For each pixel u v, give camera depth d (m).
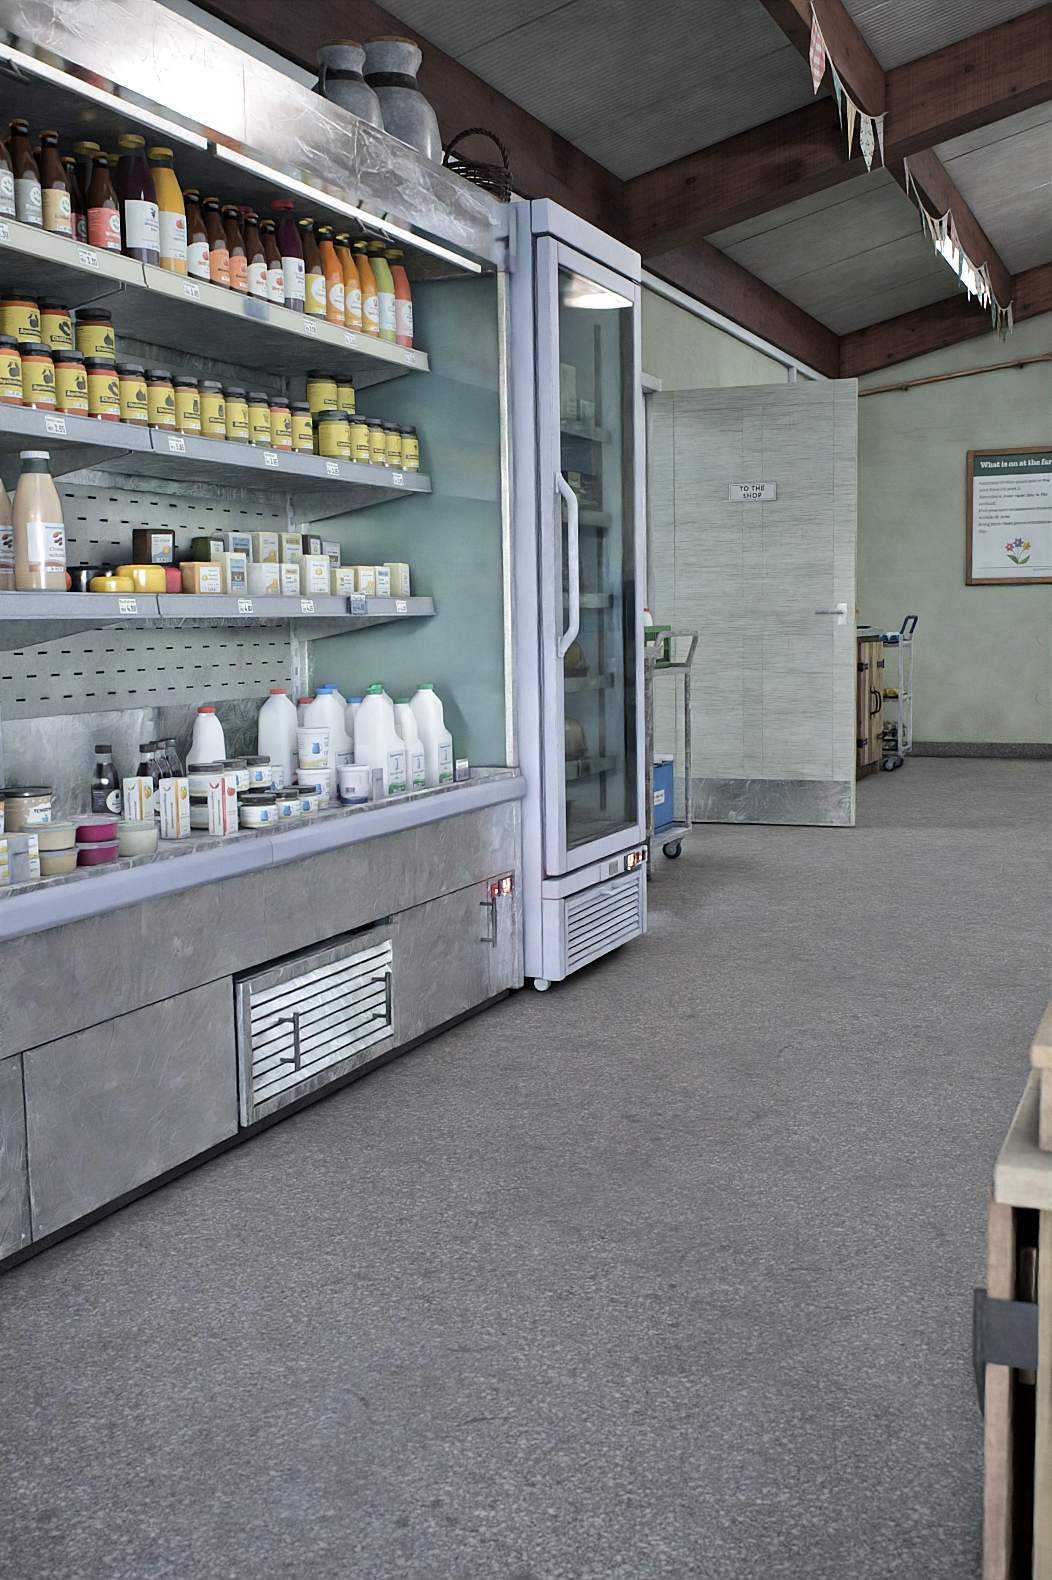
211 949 2.893
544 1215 2.673
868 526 11.088
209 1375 2.124
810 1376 2.092
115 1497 1.830
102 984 2.610
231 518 4.026
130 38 2.580
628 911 4.706
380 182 3.352
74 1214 2.575
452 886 3.807
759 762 7.571
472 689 4.204
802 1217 2.645
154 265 3.058
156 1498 1.827
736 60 5.989
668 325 7.766
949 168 7.908
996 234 9.344
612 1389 2.066
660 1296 2.347
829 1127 3.107
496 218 3.888
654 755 6.512
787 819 7.551
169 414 3.113
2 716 3.285
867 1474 1.852
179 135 2.825
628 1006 4.101
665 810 6.480
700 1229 2.601
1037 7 6.216
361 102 3.580
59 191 2.807
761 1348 2.175
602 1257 2.494
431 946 3.733
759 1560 1.687
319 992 3.392
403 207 3.448
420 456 4.190
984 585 10.827
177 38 2.694
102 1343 2.224
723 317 8.479
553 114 6.051
